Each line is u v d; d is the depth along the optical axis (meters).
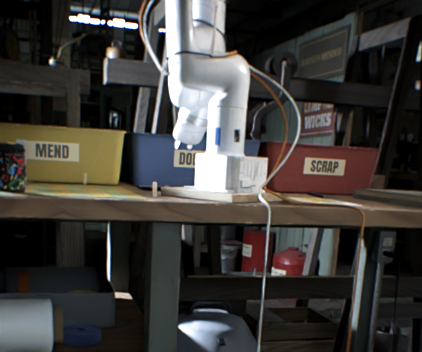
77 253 1.954
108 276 1.839
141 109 2.508
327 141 4.063
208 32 1.272
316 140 4.226
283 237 4.811
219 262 2.297
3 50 4.842
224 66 1.182
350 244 6.632
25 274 1.579
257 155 1.634
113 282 1.824
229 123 1.220
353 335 2.135
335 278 2.430
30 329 1.185
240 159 1.190
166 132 9.042
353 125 7.594
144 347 1.235
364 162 1.723
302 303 2.952
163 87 2.078
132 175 1.577
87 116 7.127
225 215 1.161
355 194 1.613
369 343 2.108
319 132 4.144
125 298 1.755
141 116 2.515
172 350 1.210
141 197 1.162
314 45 4.202
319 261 4.195
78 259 1.960
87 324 1.380
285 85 2.438
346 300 2.551
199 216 1.147
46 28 3.884
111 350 1.287
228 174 1.206
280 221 1.196
